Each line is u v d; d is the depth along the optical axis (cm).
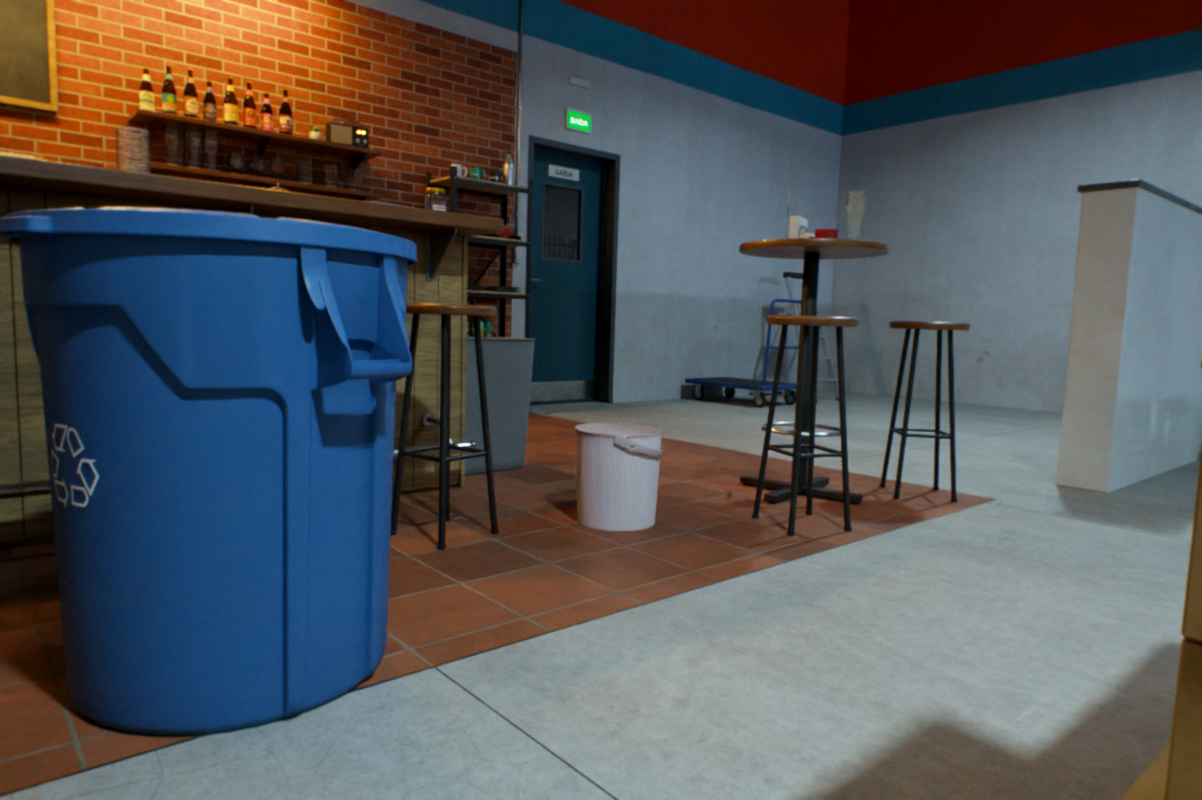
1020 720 143.4
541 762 125.2
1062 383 708.9
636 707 144.0
